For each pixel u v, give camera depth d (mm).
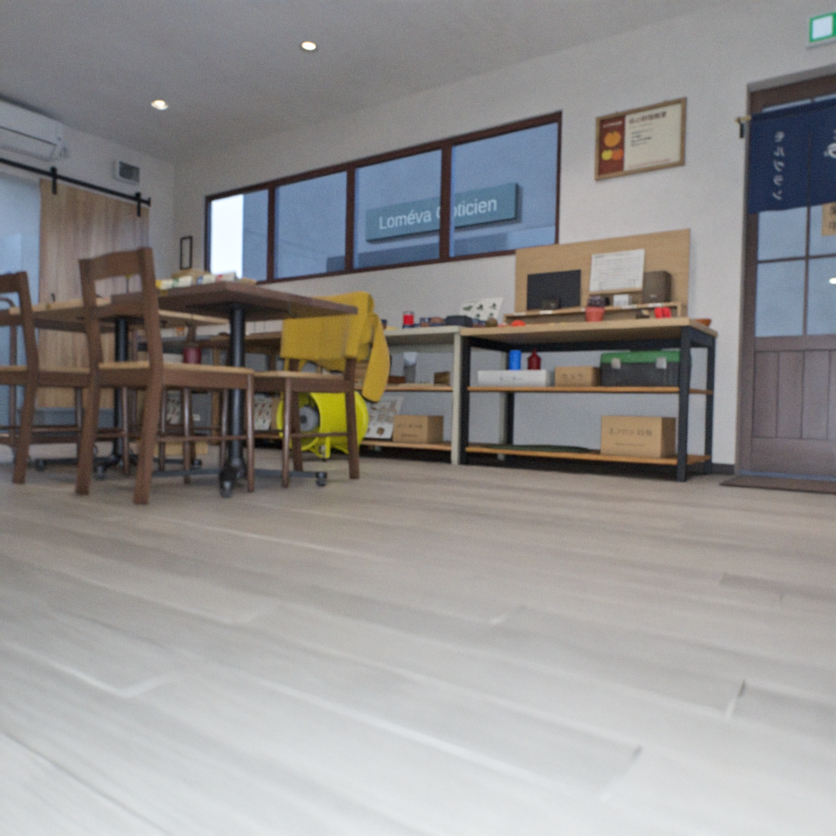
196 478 2889
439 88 4637
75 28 4006
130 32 4037
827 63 3354
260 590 1194
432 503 2306
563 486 2892
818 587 1300
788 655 931
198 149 5893
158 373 2154
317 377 2770
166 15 3850
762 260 3640
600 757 647
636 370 3346
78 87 4767
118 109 5115
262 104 4974
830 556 1591
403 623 1031
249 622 1019
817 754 662
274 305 2536
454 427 3851
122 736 667
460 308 4550
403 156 4869
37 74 4588
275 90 4746
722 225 3628
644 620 1073
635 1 3621
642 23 3825
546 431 4204
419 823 540
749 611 1135
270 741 665
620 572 1384
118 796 566
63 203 5401
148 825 528
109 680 799
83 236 5542
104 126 5440
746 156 3622
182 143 5764
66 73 4565
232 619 1032
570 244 4063
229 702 750
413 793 581
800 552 1629
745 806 572
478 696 779
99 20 3916
